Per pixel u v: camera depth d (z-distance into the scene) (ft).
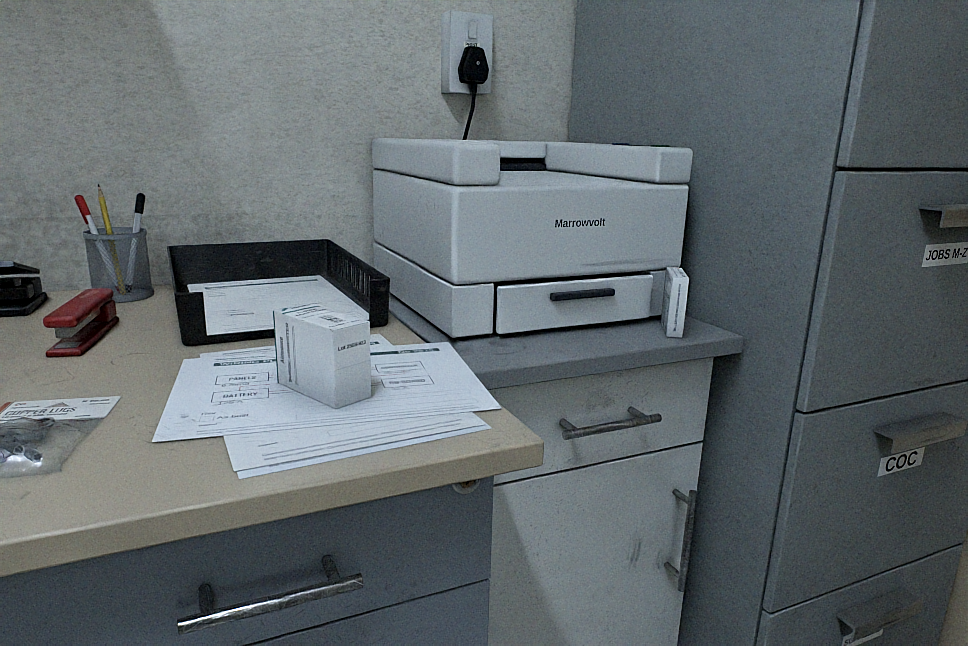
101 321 2.736
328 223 3.861
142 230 3.273
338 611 1.918
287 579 1.822
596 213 2.979
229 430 1.845
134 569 1.639
